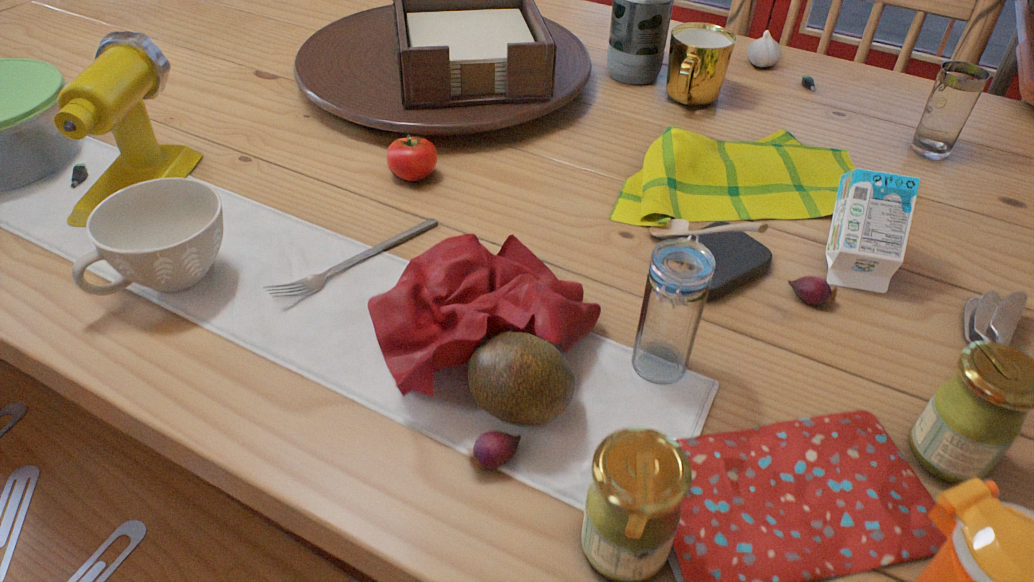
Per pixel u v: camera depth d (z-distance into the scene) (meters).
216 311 0.685
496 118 0.899
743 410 0.616
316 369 0.635
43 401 0.982
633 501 0.426
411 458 0.571
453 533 0.524
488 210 0.820
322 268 0.736
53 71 0.850
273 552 0.832
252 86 1.027
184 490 0.888
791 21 1.347
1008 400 0.494
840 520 0.536
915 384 0.643
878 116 1.017
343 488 0.549
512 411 0.547
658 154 0.856
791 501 0.550
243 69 1.067
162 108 0.974
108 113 0.725
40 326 0.665
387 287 0.718
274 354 0.647
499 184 0.860
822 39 1.338
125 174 0.820
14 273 0.718
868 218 0.705
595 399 0.620
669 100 1.031
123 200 0.699
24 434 0.941
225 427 0.587
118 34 0.783
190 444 0.574
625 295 0.720
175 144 0.872
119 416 0.614
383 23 1.112
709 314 0.704
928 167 0.919
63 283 0.709
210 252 0.677
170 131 0.930
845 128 0.988
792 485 0.560
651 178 0.839
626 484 0.434
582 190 0.856
